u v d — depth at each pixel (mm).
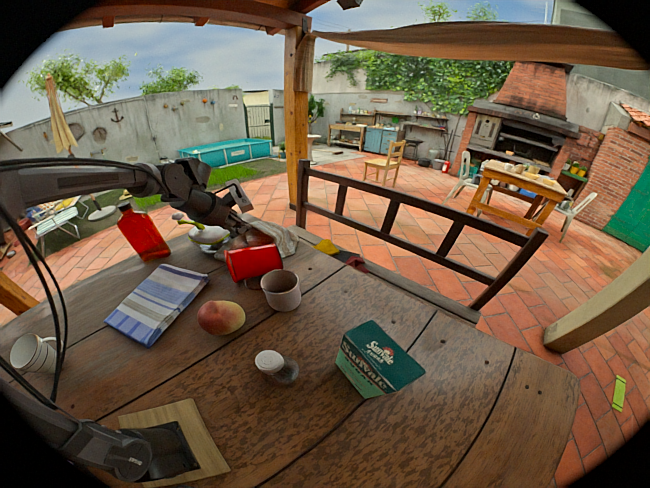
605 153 1915
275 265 463
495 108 2834
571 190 2829
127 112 2759
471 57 613
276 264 463
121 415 172
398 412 245
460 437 195
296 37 1037
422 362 322
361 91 4814
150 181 209
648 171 1455
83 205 2465
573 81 1863
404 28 684
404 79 3888
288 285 433
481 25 451
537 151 3155
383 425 227
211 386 262
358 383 244
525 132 3097
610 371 652
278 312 408
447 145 4220
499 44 458
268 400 256
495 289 688
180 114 3635
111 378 223
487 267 1632
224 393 255
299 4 821
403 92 4221
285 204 2454
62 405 134
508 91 2571
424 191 3090
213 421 210
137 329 309
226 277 480
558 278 1503
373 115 5048
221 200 375
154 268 481
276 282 417
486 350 333
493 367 300
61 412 121
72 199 2010
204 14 596
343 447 196
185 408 211
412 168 4306
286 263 536
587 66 2211
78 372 205
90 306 342
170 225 1981
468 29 504
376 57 3848
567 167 2646
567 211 1999
